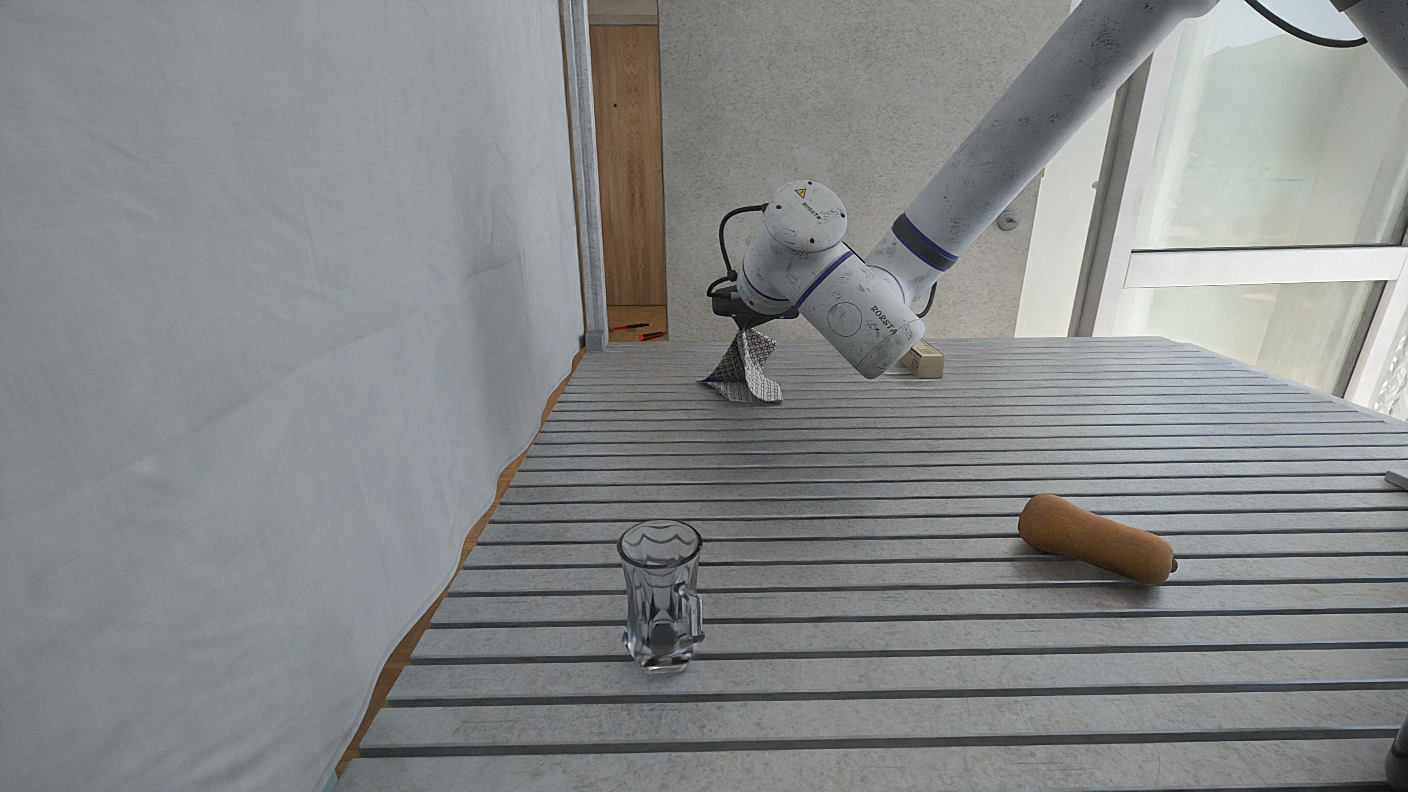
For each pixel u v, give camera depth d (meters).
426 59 0.576
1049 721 0.453
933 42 1.434
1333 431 0.928
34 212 0.237
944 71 1.450
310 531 0.402
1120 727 0.448
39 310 0.240
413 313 0.547
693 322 1.771
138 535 0.280
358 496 0.473
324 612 0.414
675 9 1.506
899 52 1.453
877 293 0.768
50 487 0.245
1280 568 0.620
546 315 1.063
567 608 0.571
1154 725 0.449
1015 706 0.466
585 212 1.284
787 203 0.745
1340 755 0.426
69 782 0.253
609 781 0.411
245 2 0.360
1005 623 0.549
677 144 1.612
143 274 0.282
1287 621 0.549
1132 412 1.004
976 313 1.623
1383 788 0.408
